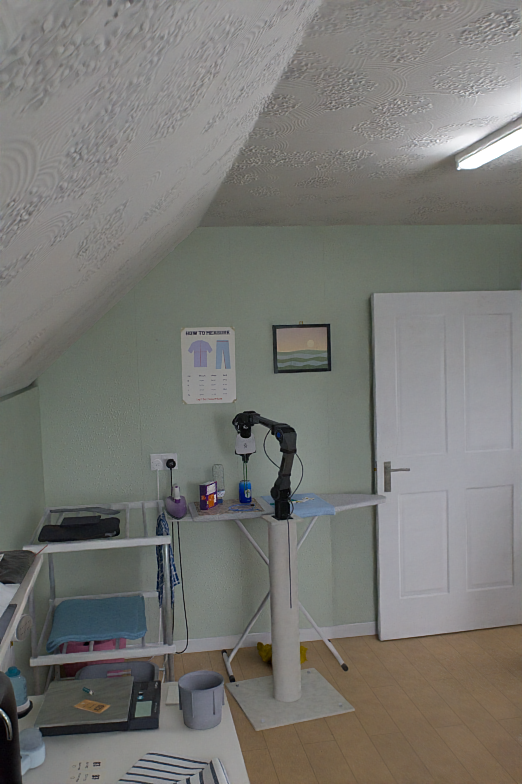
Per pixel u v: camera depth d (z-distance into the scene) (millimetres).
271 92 1927
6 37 544
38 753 1769
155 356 4147
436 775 2992
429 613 4381
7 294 1382
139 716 1936
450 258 4381
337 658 4093
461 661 4039
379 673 3931
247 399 4246
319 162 2722
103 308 3641
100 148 1019
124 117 995
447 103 2072
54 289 1809
